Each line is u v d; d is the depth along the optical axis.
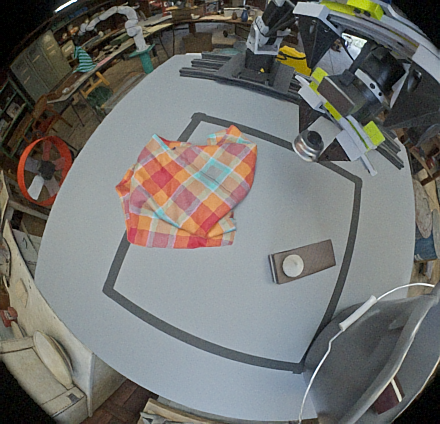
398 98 0.051
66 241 0.311
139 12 1.581
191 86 0.442
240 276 0.301
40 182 0.909
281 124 0.395
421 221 0.621
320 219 0.329
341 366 0.126
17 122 0.970
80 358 0.267
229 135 0.370
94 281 0.289
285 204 0.337
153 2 1.094
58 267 0.291
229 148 0.336
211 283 0.297
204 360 0.252
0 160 0.846
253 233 0.322
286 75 0.419
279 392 0.221
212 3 3.124
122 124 0.403
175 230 0.321
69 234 0.316
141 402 0.515
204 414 0.314
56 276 0.283
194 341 0.264
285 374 0.237
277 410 0.198
